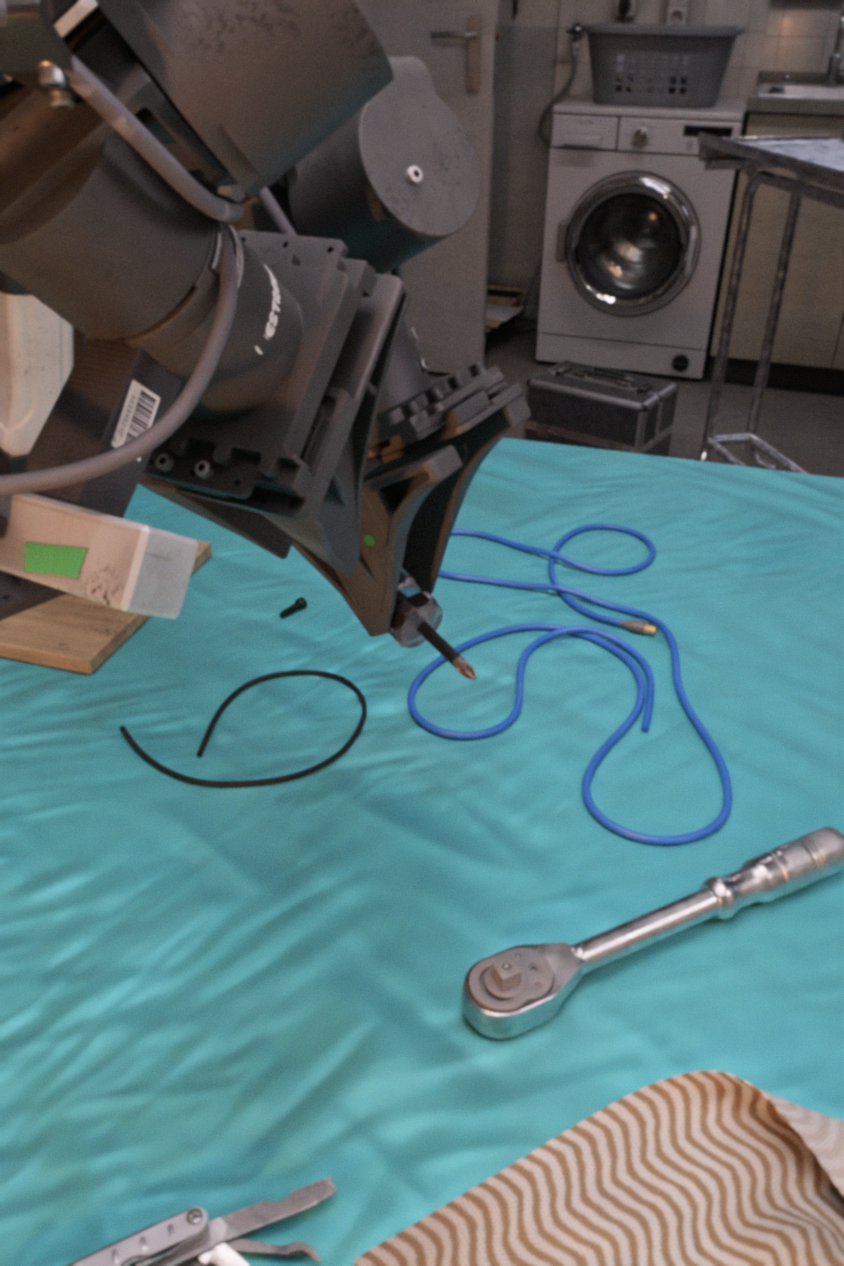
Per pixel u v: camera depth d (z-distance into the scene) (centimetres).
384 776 68.8
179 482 36.4
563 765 69.9
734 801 67.0
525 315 420.6
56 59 23.0
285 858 62.3
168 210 28.2
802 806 66.7
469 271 337.4
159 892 59.9
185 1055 50.8
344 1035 51.9
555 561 94.6
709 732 73.2
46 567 29.7
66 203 25.8
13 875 60.9
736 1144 47.0
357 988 54.3
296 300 35.6
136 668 79.3
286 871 61.4
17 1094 48.9
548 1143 46.9
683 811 66.2
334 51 26.1
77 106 25.9
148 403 31.6
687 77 323.1
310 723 73.6
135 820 65.0
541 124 377.7
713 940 57.2
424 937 57.2
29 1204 44.6
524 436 284.2
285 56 25.7
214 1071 50.1
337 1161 46.3
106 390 30.8
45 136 26.1
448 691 77.1
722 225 327.4
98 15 26.7
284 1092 49.2
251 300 32.2
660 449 278.4
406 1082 49.7
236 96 25.9
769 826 65.1
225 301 30.0
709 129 314.2
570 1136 47.1
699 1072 48.0
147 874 61.1
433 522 52.1
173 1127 47.6
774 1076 50.1
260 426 34.7
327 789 67.6
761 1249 42.5
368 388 38.2
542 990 51.6
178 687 77.2
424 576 54.0
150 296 29.1
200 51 25.4
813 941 57.2
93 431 30.5
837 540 98.8
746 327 340.3
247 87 25.9
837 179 166.8
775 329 228.4
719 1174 45.8
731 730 73.4
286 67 25.9
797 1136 47.4
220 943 56.7
